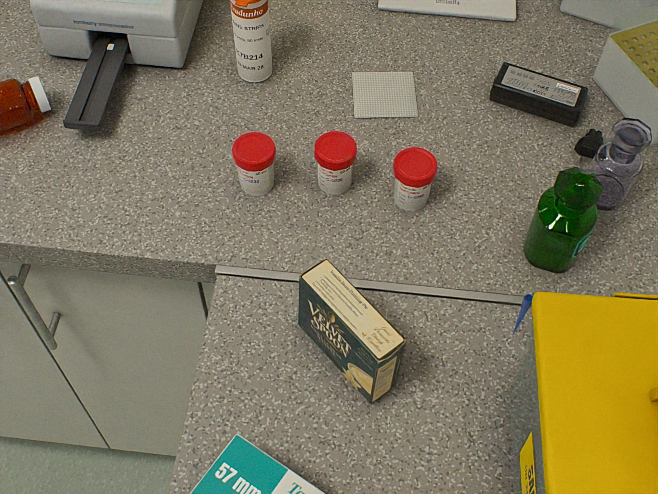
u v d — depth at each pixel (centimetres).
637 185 89.4
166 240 84.1
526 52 100.9
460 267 82.9
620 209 87.5
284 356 76.9
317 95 96.1
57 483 160.5
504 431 73.1
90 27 93.1
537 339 61.6
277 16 103.7
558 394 58.7
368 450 71.9
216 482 65.0
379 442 72.3
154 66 98.3
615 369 59.9
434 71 98.7
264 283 81.4
